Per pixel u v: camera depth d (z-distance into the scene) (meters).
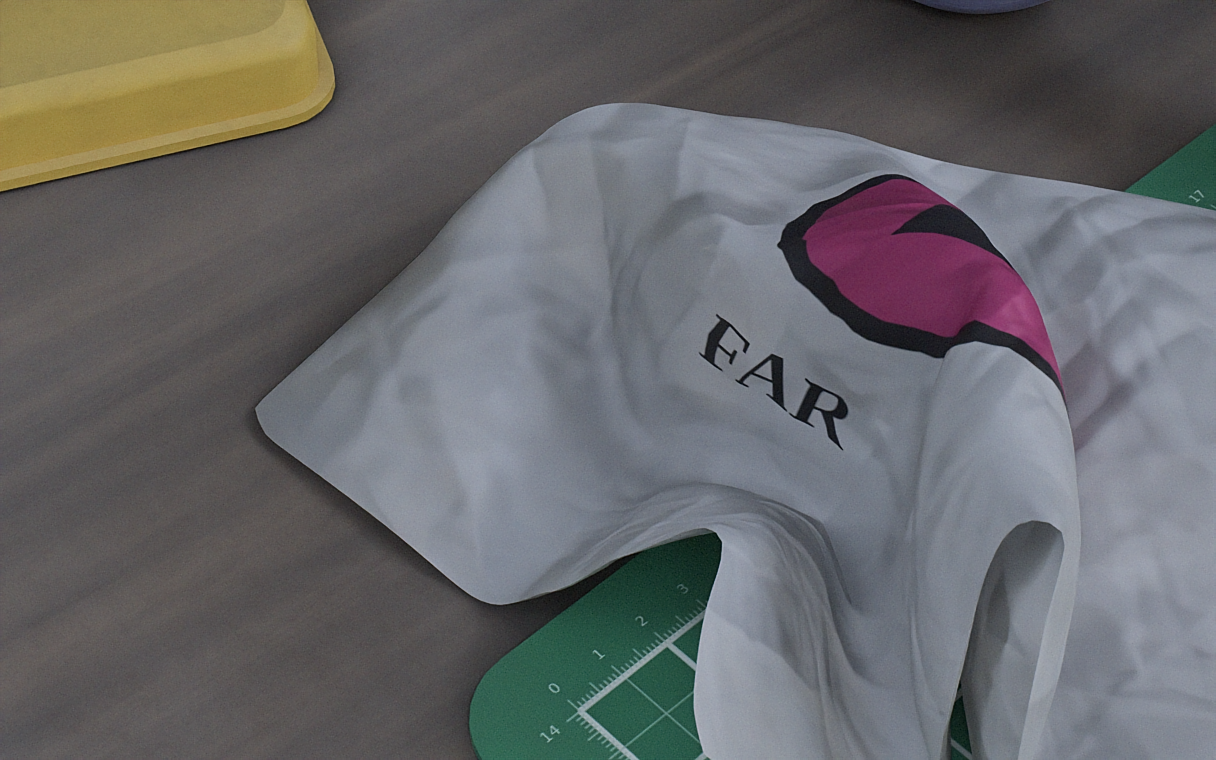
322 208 0.769
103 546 0.688
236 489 0.700
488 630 0.669
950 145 0.785
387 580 0.680
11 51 0.776
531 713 0.649
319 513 0.694
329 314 0.741
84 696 0.657
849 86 0.802
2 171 0.774
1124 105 0.796
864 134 0.788
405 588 0.678
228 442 0.711
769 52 0.813
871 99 0.798
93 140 0.777
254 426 0.714
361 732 0.650
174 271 0.753
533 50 0.814
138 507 0.696
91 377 0.726
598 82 0.804
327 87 0.797
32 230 0.764
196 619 0.672
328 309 0.742
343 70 0.808
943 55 0.811
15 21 0.785
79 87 0.768
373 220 0.766
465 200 0.771
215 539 0.689
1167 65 0.807
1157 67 0.807
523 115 0.795
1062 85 0.802
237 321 0.740
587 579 0.680
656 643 0.662
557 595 0.676
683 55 0.812
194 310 0.743
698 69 0.808
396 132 0.790
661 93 0.801
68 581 0.681
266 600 0.676
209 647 0.667
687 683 0.655
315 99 0.793
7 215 0.768
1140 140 0.786
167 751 0.647
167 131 0.783
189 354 0.732
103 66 0.772
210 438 0.712
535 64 0.810
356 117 0.794
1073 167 0.778
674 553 0.681
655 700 0.651
